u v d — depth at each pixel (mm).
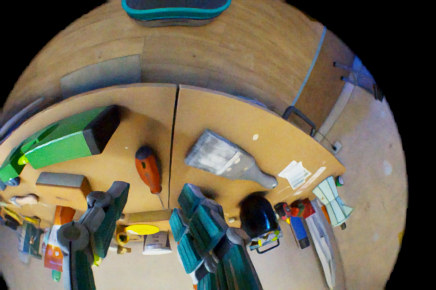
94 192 54
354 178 554
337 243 716
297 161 196
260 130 130
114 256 436
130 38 217
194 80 549
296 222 590
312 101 613
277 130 130
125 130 101
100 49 197
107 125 67
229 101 96
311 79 421
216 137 120
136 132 107
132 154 129
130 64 364
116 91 66
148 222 245
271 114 109
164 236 397
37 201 115
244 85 591
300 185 308
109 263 409
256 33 230
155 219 249
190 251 71
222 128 123
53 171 100
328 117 709
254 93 642
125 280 388
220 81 567
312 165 219
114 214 53
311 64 293
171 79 520
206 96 90
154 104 88
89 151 60
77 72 239
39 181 81
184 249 77
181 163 159
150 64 406
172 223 105
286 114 124
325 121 772
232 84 587
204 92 86
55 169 100
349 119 437
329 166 242
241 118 114
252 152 162
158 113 96
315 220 740
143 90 74
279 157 179
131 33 189
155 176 137
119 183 75
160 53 359
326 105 598
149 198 215
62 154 51
